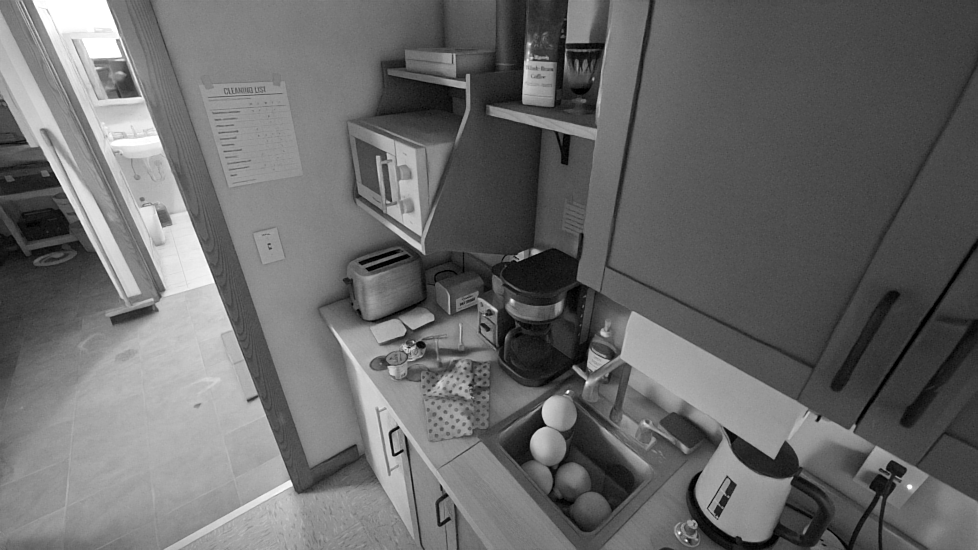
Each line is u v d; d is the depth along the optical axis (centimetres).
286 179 133.2
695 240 56.5
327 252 151.8
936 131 36.1
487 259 168.8
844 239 43.5
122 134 407.9
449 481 98.2
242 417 225.7
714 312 57.6
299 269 147.9
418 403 118.3
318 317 160.4
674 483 98.1
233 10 108.5
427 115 140.0
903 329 41.5
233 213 127.8
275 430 167.3
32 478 194.9
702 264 56.8
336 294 161.2
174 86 106.2
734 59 46.4
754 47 44.6
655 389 116.9
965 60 33.6
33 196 366.0
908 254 39.5
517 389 123.1
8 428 218.7
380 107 138.5
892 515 81.5
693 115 51.7
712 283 56.5
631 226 64.0
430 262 183.5
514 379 125.4
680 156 54.6
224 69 112.3
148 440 213.0
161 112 106.7
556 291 108.6
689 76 50.7
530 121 95.4
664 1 50.3
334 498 187.6
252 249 135.4
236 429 219.0
